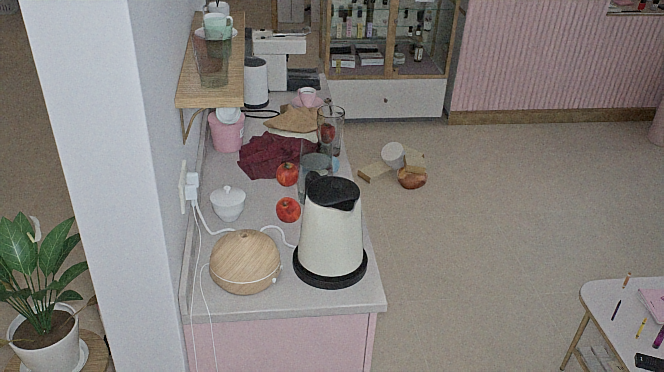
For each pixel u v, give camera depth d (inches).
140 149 38.35
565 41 144.04
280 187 65.60
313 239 50.67
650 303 76.46
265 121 75.77
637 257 111.80
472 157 140.75
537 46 143.92
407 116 151.41
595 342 93.66
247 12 226.05
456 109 151.61
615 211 124.25
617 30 144.26
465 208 123.04
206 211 61.35
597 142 149.48
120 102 36.33
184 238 53.55
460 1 141.33
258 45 81.81
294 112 76.59
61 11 32.83
